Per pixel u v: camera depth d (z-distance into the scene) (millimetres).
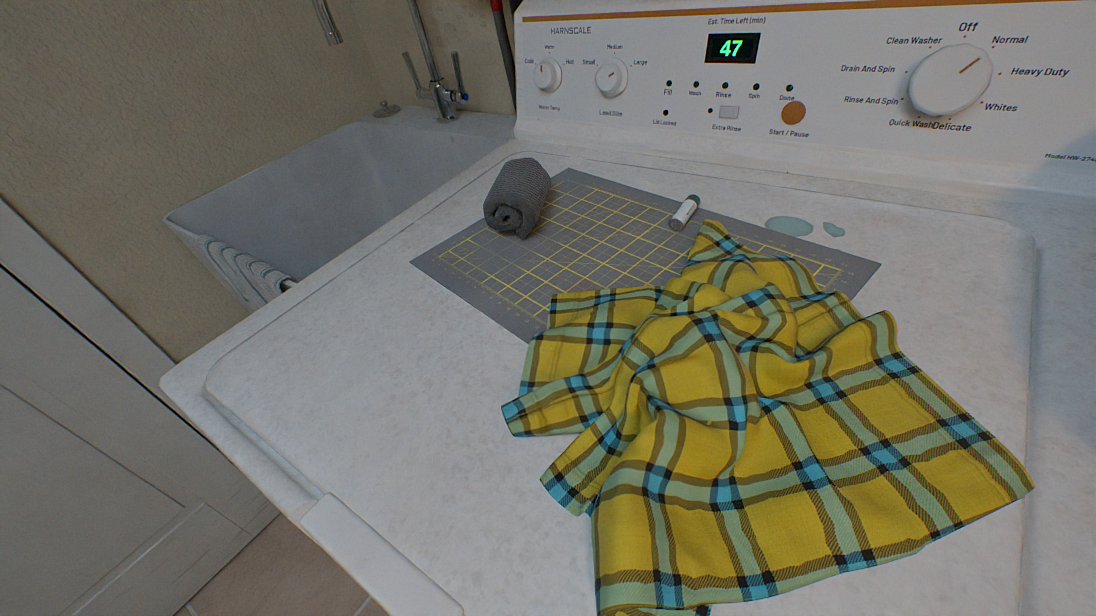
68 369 885
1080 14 378
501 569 260
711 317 282
